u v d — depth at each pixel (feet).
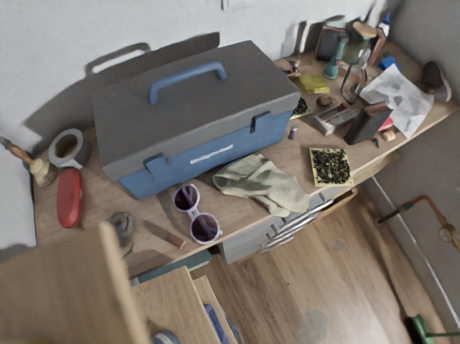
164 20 1.621
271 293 3.892
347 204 4.588
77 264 0.466
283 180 1.768
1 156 1.517
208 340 1.256
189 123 1.360
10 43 1.157
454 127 2.384
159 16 1.575
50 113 1.783
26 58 1.306
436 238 3.198
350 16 2.295
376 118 1.632
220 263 4.177
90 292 0.438
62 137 1.897
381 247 4.127
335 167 1.812
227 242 2.100
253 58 1.625
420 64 2.519
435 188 2.999
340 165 1.819
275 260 4.163
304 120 2.067
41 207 1.751
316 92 2.226
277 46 2.331
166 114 1.399
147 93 1.494
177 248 1.594
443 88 2.034
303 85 2.217
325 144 1.944
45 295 0.430
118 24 1.481
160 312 1.338
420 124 2.039
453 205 2.732
